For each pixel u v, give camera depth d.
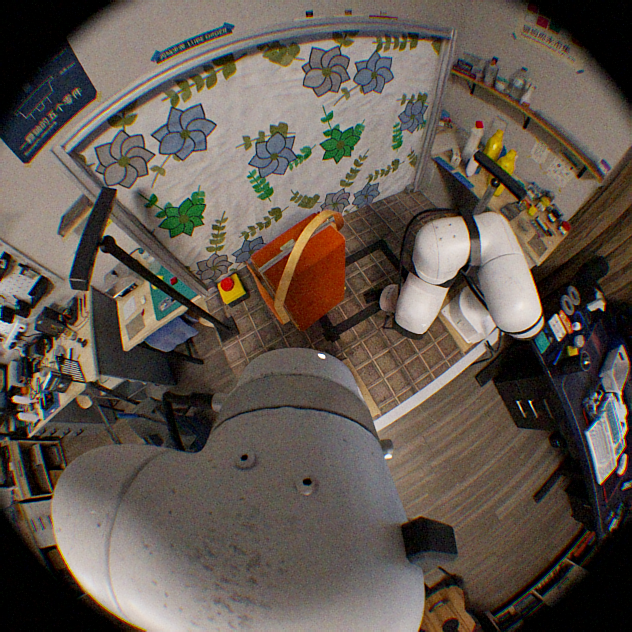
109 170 0.277
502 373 1.358
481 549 0.910
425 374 0.608
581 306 0.730
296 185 0.585
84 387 0.792
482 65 0.700
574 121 0.475
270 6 0.377
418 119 0.528
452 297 0.663
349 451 0.063
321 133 0.470
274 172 0.513
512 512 0.979
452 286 0.684
